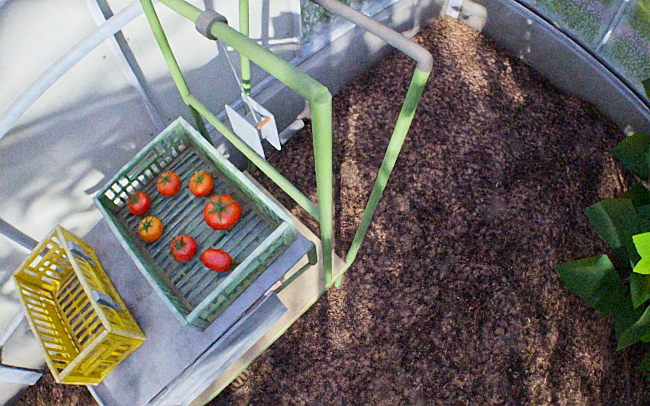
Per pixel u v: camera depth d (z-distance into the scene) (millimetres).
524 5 1514
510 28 1818
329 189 586
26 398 1168
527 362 1172
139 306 780
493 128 1700
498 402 1111
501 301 1286
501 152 1643
